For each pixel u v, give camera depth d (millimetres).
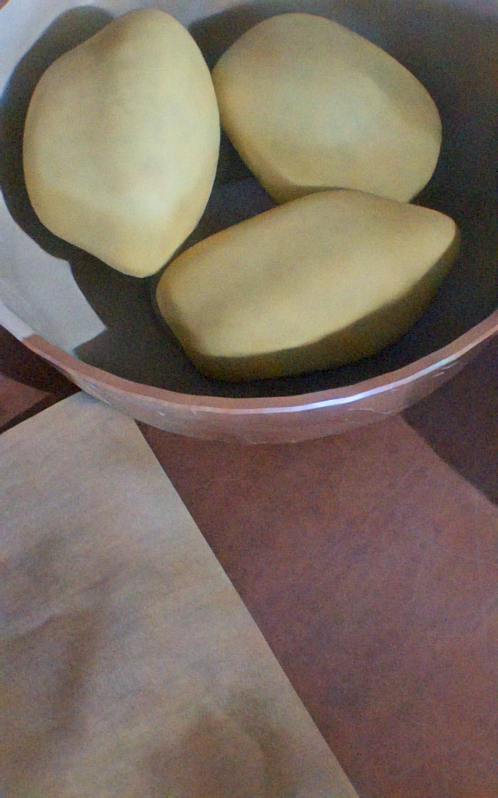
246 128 389
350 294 357
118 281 414
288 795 352
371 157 380
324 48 388
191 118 373
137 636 370
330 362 368
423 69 417
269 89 384
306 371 372
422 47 415
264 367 366
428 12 408
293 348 360
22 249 396
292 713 365
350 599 380
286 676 371
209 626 373
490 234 399
